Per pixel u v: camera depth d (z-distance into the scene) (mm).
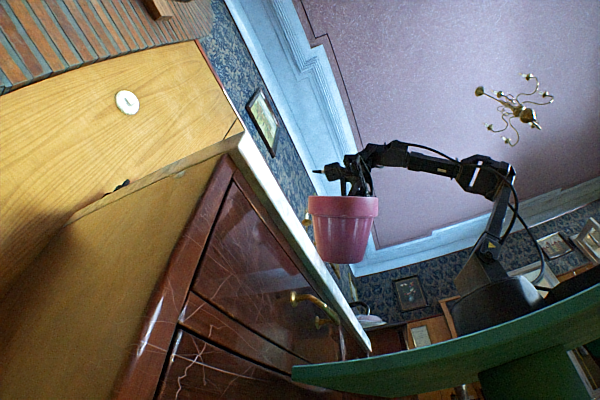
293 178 2115
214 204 170
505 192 401
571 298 93
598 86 1859
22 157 290
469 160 478
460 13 1729
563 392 122
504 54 1890
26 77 298
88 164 416
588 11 1407
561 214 3107
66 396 66
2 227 240
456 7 1702
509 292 214
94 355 81
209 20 1206
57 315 119
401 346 741
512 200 3145
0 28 248
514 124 2360
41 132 330
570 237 2758
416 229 3609
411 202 3240
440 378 190
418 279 3696
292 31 1959
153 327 90
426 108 2366
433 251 3933
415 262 3976
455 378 211
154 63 702
